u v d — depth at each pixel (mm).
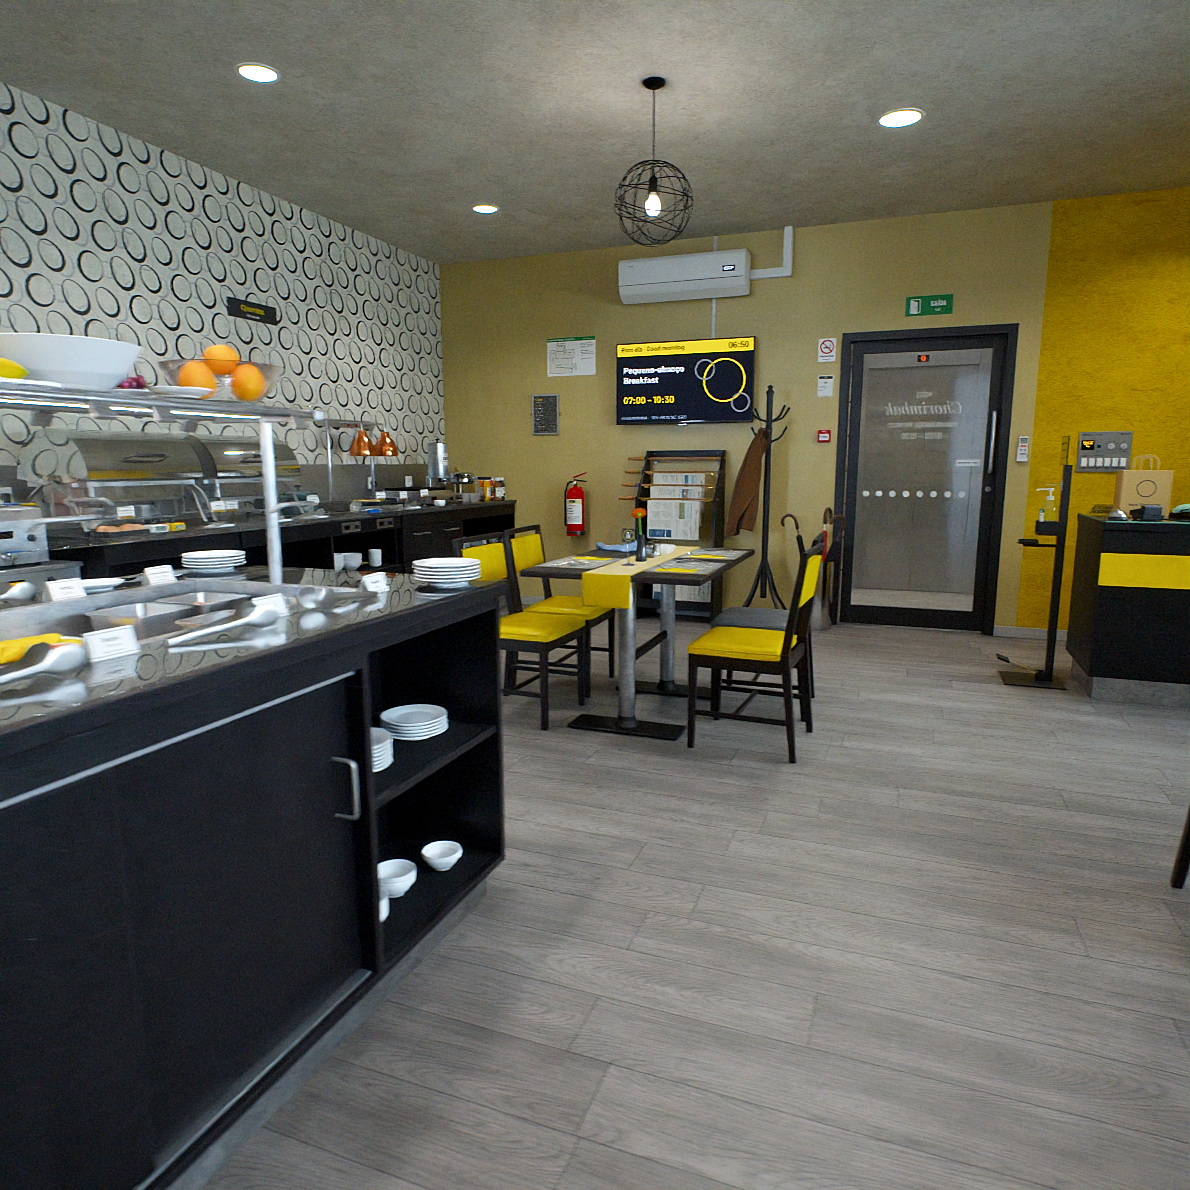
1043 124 3972
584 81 3514
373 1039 1705
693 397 6085
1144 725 3723
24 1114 1046
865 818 2757
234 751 1371
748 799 2915
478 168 4548
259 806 1433
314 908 1588
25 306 3655
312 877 1577
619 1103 1533
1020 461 5433
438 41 3178
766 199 5095
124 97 3657
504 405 6748
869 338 5646
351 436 5835
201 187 4503
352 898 1700
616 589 3310
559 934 2083
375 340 6028
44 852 1050
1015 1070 1614
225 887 1370
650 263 5910
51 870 1060
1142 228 4992
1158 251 4981
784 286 5801
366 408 5976
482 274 6634
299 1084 1573
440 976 1914
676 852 2520
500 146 4233
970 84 3549
